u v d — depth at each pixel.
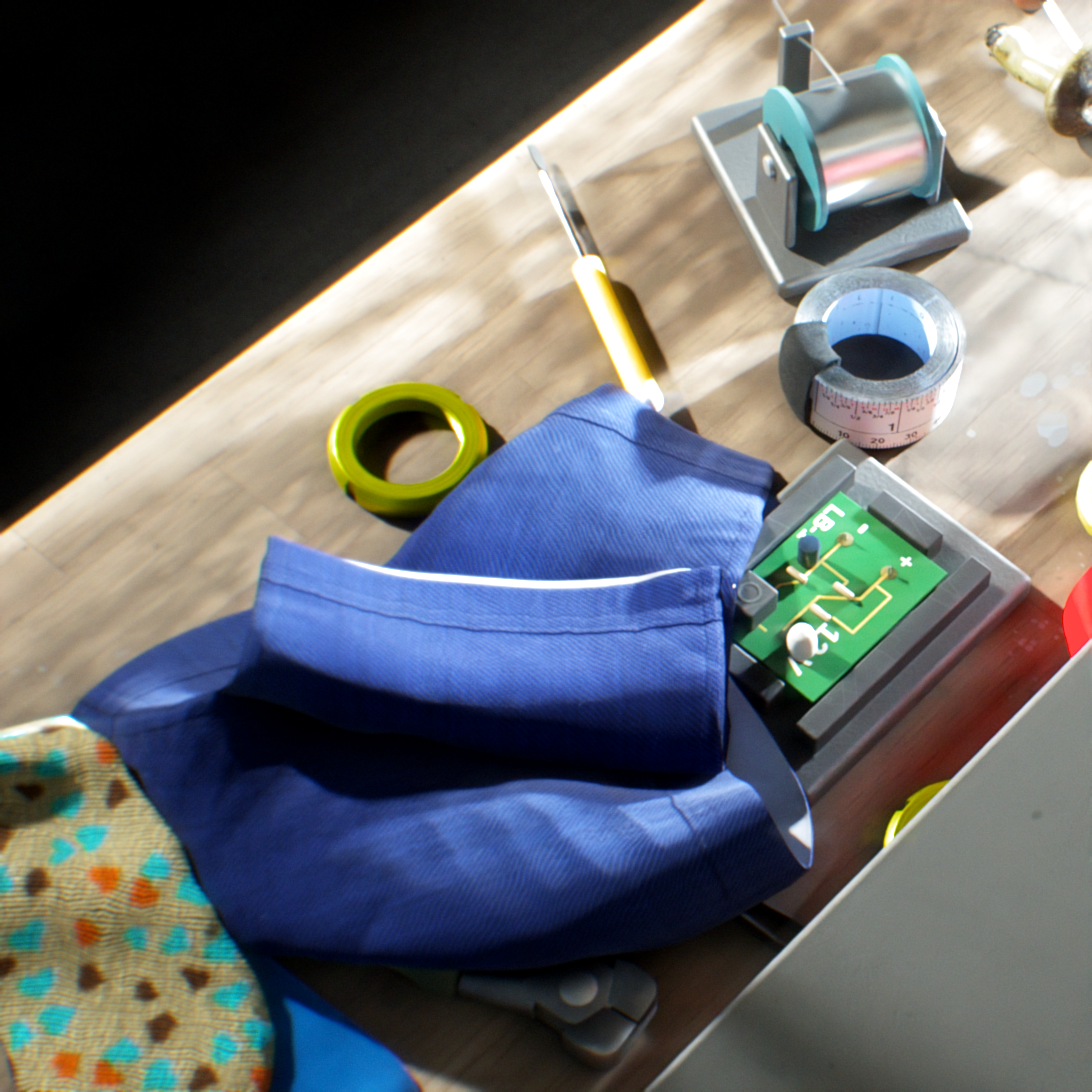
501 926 0.936
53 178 2.260
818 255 1.125
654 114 1.168
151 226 2.244
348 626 0.974
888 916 0.545
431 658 0.976
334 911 0.941
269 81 2.331
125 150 2.281
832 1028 0.532
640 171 1.152
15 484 2.111
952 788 0.560
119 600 1.028
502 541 1.024
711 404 1.095
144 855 0.953
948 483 1.085
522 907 0.939
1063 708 0.572
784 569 1.033
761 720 1.002
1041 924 0.546
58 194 2.252
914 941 0.542
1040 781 0.563
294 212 2.263
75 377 2.164
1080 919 0.548
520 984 0.950
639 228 1.136
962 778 0.562
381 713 0.965
